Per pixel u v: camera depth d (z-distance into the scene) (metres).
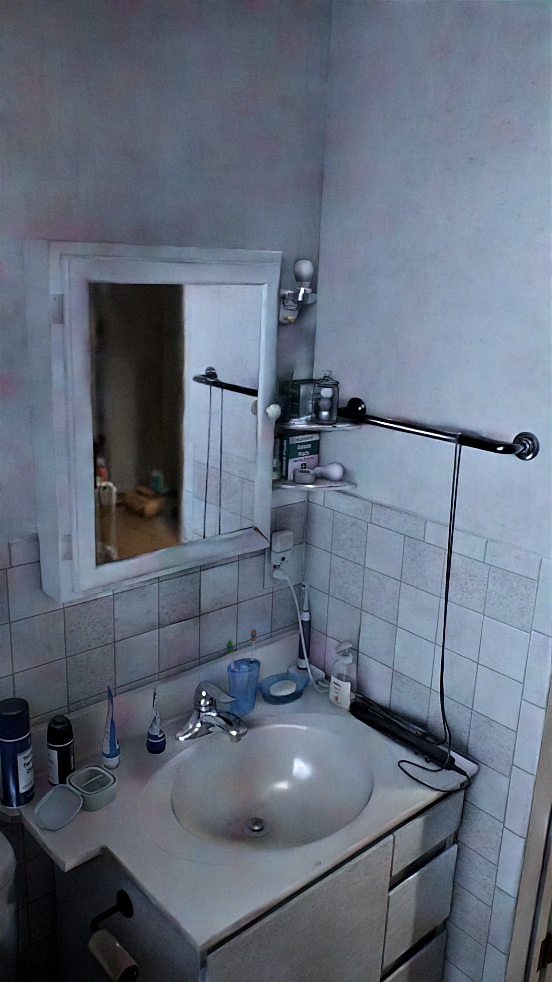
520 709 1.608
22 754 1.494
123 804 1.542
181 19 1.469
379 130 1.647
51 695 1.622
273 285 1.620
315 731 1.827
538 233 1.422
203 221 1.604
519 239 1.451
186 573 1.785
